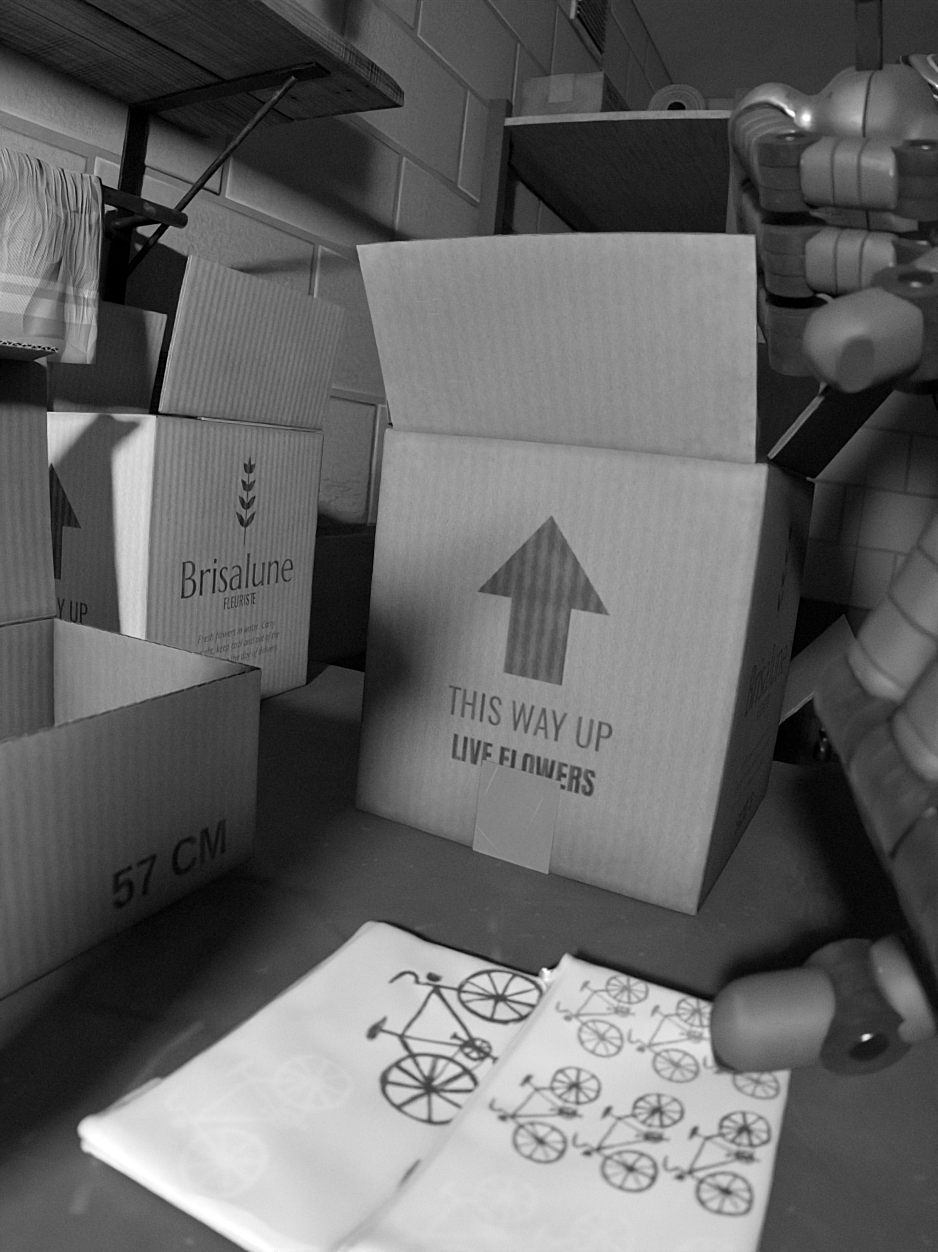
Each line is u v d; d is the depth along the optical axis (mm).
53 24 582
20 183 571
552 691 455
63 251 620
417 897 428
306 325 683
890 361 253
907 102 330
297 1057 279
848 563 2747
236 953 359
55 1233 200
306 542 762
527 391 429
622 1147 245
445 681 488
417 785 505
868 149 276
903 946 233
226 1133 238
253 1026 292
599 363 400
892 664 216
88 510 597
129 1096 250
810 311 339
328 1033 296
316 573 1236
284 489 716
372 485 1339
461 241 397
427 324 434
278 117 797
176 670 454
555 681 454
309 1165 230
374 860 465
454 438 468
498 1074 276
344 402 1226
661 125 1334
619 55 2102
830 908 444
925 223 316
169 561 598
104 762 337
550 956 383
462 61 1347
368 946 358
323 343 713
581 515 437
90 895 337
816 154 287
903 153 265
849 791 638
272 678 745
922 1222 227
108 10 563
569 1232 209
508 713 470
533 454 446
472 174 1456
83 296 658
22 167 573
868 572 2721
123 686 474
